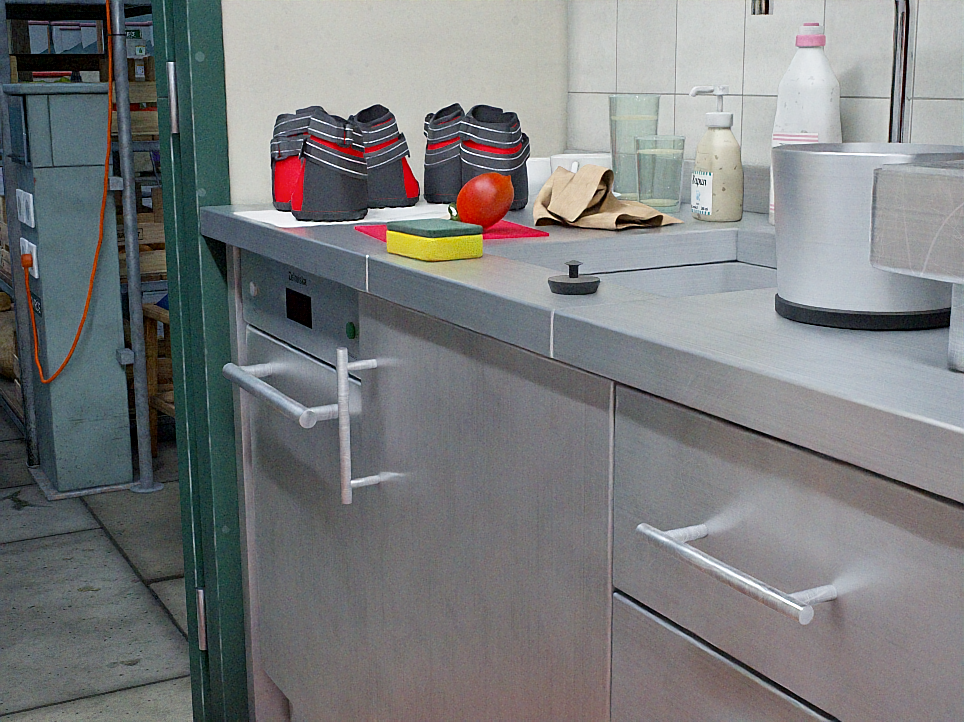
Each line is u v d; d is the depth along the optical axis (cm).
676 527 95.1
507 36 206.5
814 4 161.5
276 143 178.3
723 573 83.5
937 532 73.0
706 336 93.2
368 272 136.4
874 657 78.5
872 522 77.4
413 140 202.3
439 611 133.3
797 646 84.6
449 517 128.9
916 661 75.5
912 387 77.8
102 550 311.4
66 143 335.3
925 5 146.2
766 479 85.6
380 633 148.2
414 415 133.7
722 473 89.7
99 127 338.4
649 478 97.5
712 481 90.8
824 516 81.1
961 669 72.5
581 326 100.8
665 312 102.7
